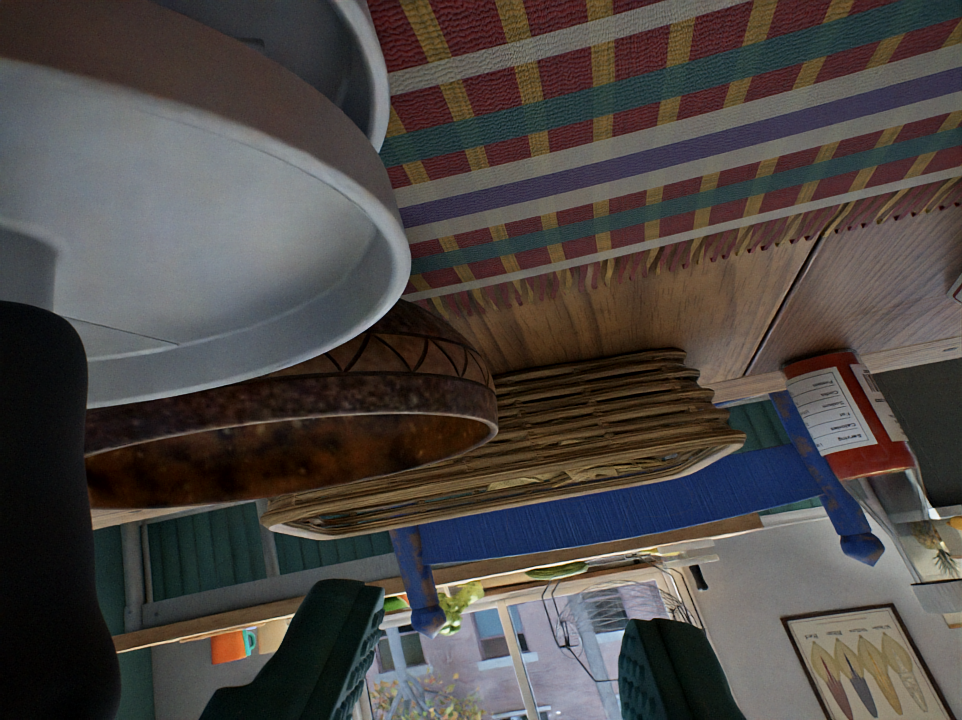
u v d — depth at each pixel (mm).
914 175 256
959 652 3559
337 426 315
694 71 179
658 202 240
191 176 109
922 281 384
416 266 253
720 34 168
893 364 586
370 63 127
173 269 135
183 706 4038
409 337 212
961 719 3483
